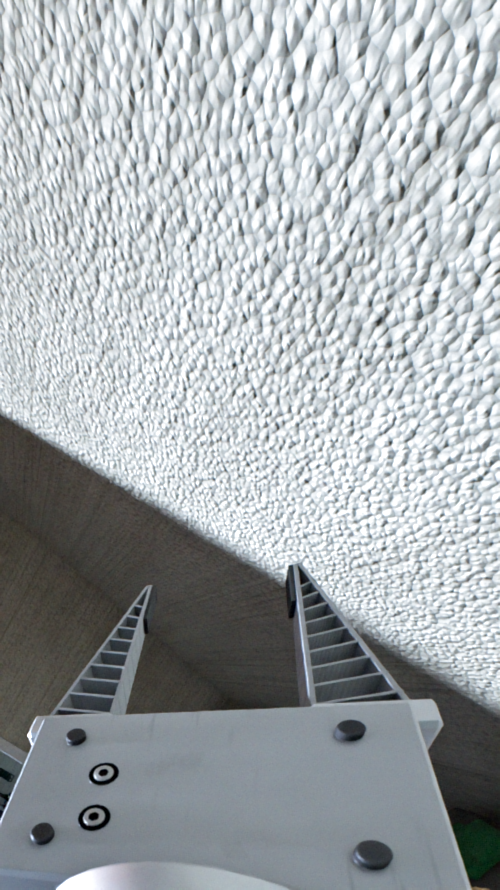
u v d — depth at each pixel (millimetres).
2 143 371
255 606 852
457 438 356
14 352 613
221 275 357
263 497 562
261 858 82
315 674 134
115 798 101
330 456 446
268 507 573
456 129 225
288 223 301
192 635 1268
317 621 148
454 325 295
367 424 392
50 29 288
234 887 68
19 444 860
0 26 303
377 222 274
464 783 993
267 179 288
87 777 108
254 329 379
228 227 325
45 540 1333
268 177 286
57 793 107
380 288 302
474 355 302
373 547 521
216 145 288
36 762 116
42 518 1169
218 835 88
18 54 310
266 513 586
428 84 219
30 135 352
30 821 104
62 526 1127
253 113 265
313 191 279
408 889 72
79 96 310
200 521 704
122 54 277
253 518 613
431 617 567
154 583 1082
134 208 353
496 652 550
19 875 96
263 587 767
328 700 131
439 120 226
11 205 417
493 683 609
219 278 360
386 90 228
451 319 293
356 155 254
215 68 258
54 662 1542
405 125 234
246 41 242
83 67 295
